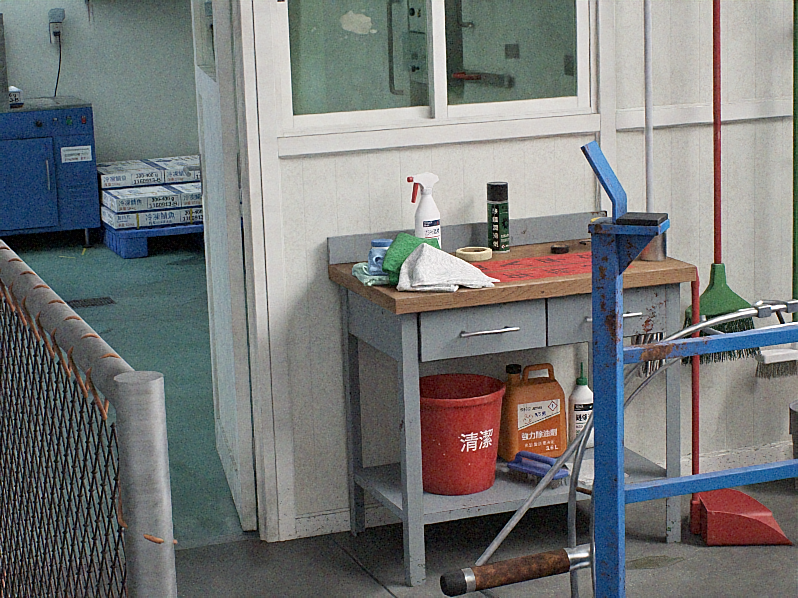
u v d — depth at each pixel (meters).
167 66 11.110
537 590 4.942
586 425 3.724
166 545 1.240
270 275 5.244
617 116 5.550
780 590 4.882
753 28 5.687
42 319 1.503
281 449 5.353
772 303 3.886
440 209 5.420
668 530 5.263
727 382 5.887
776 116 5.750
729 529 5.213
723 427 5.913
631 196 5.640
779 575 4.992
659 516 5.511
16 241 10.793
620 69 5.548
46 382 1.605
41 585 1.761
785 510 5.526
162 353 7.835
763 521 5.427
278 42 5.143
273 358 5.293
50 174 10.286
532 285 4.920
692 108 5.637
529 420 5.391
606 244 3.521
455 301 4.847
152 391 1.216
